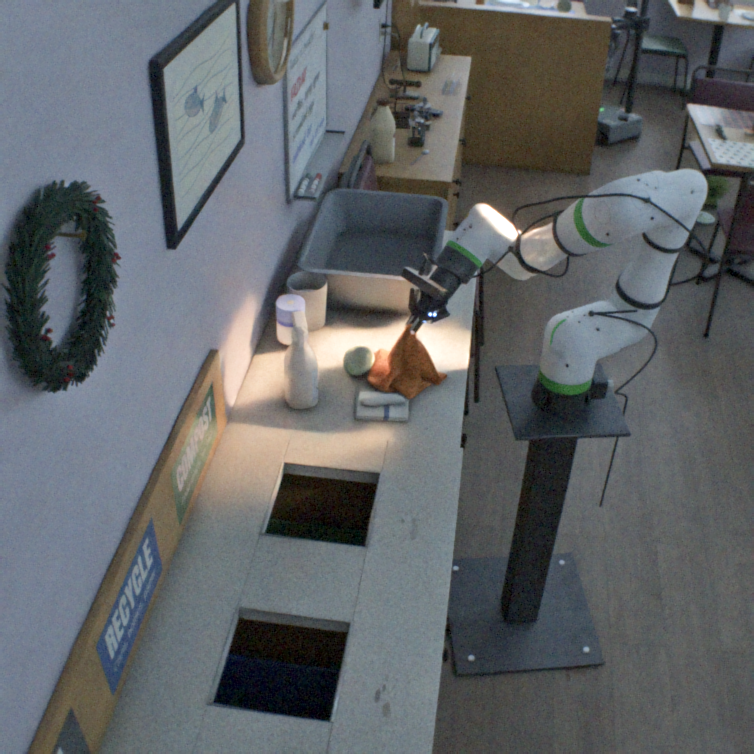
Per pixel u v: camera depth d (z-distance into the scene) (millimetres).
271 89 2291
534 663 2685
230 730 1490
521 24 5000
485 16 5001
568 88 5190
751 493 3306
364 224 2947
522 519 2569
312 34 2666
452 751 2454
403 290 2519
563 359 2175
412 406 2265
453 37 5101
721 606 2876
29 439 1168
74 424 1313
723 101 4754
